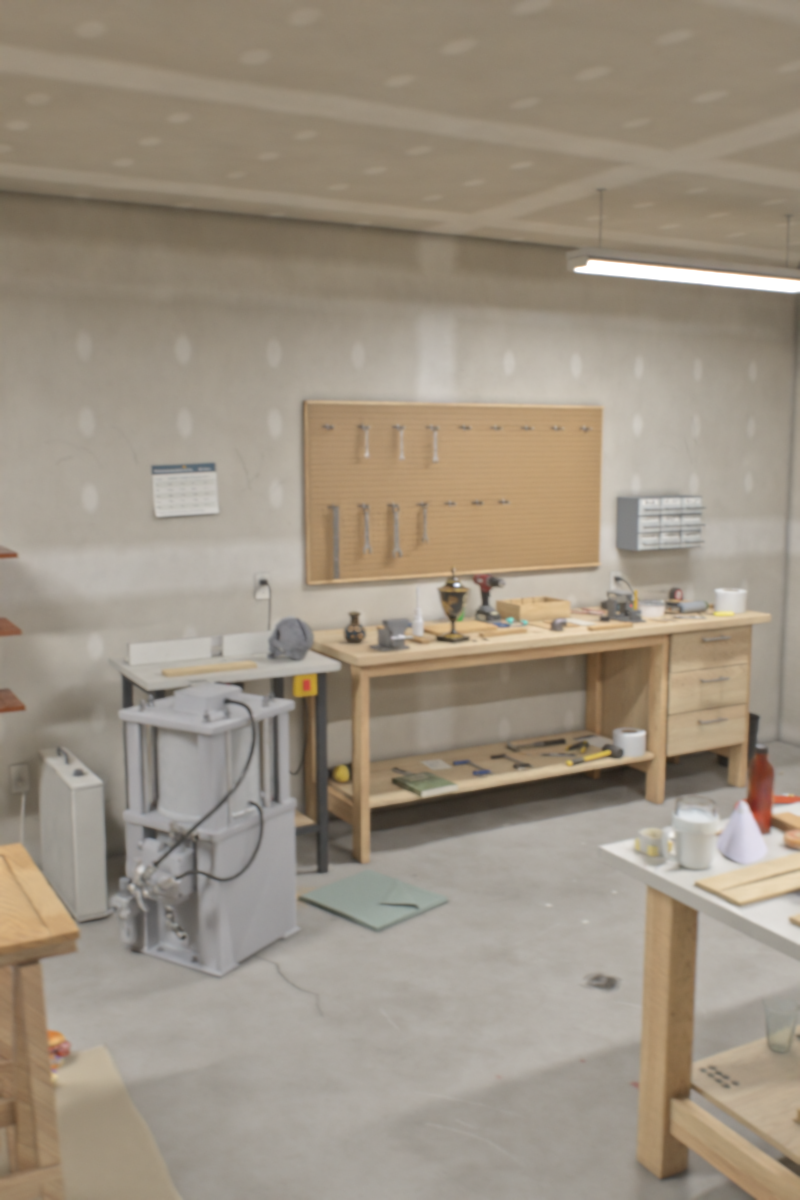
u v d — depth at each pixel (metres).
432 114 3.289
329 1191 2.654
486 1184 2.680
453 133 3.494
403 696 5.409
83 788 4.065
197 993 3.618
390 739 5.404
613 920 4.173
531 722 5.796
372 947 3.952
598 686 5.863
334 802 4.933
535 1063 3.209
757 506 6.379
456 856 4.823
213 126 3.411
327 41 2.681
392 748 5.415
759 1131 2.516
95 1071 3.160
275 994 3.613
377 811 5.411
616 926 4.121
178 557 4.790
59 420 4.485
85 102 3.159
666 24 2.564
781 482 6.447
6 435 4.395
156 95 3.099
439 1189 2.662
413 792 4.883
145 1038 3.342
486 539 5.495
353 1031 3.386
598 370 5.728
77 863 4.091
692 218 4.822
